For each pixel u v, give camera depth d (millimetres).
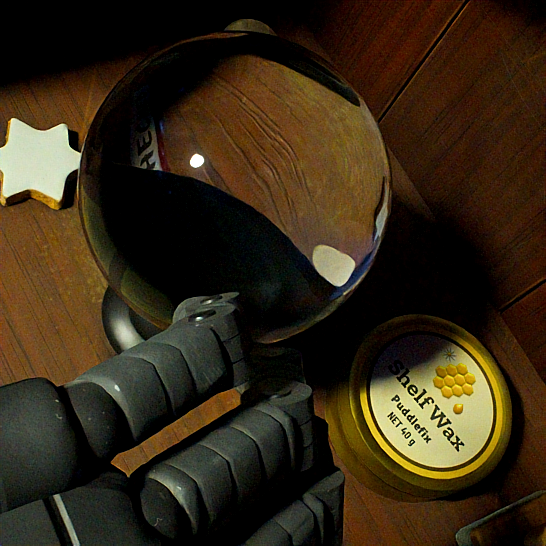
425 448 389
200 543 123
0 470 103
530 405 454
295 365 168
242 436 134
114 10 480
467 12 409
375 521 401
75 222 418
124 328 387
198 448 129
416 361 407
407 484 382
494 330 468
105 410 113
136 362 122
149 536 112
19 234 406
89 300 403
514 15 386
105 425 112
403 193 488
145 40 478
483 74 415
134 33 477
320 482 154
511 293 456
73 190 425
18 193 406
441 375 408
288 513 144
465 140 443
